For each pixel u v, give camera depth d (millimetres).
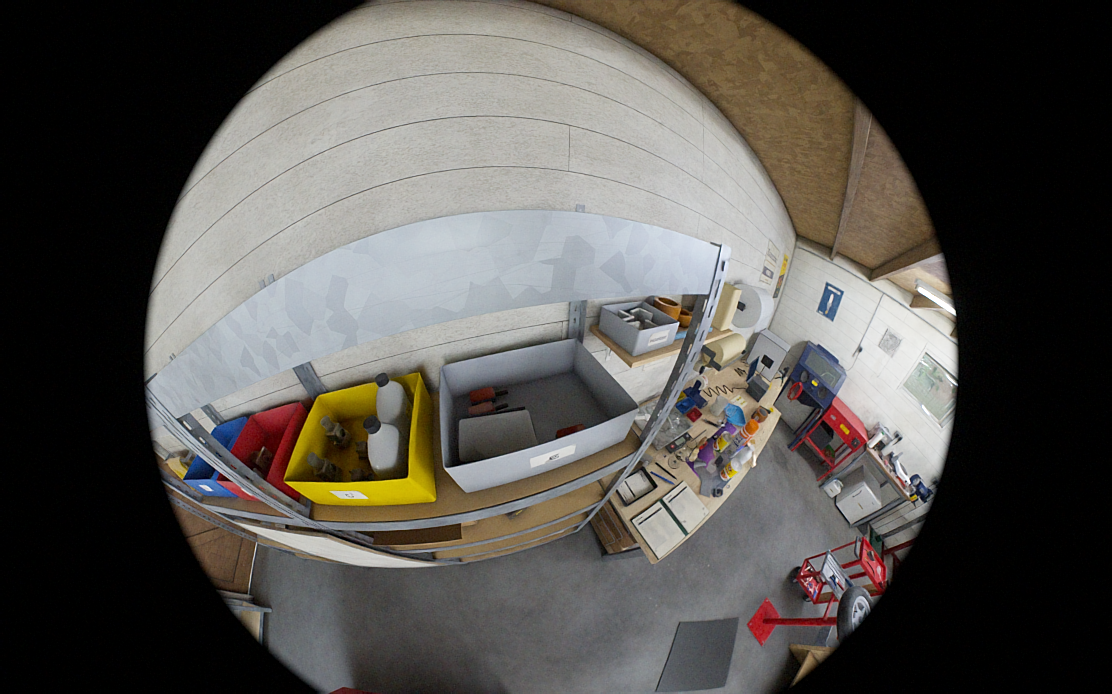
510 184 363
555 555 1096
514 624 614
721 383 1297
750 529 921
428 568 866
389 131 167
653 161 406
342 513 232
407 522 278
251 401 227
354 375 447
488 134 266
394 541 327
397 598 567
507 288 130
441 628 478
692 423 1024
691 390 1165
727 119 279
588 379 591
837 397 945
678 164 424
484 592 803
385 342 450
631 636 484
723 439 803
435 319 122
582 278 146
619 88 223
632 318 610
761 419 942
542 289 140
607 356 807
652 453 896
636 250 148
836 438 905
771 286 1319
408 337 475
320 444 316
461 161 289
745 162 441
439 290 113
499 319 558
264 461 188
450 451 358
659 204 507
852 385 741
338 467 302
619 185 438
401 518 277
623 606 708
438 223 90
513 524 601
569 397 584
